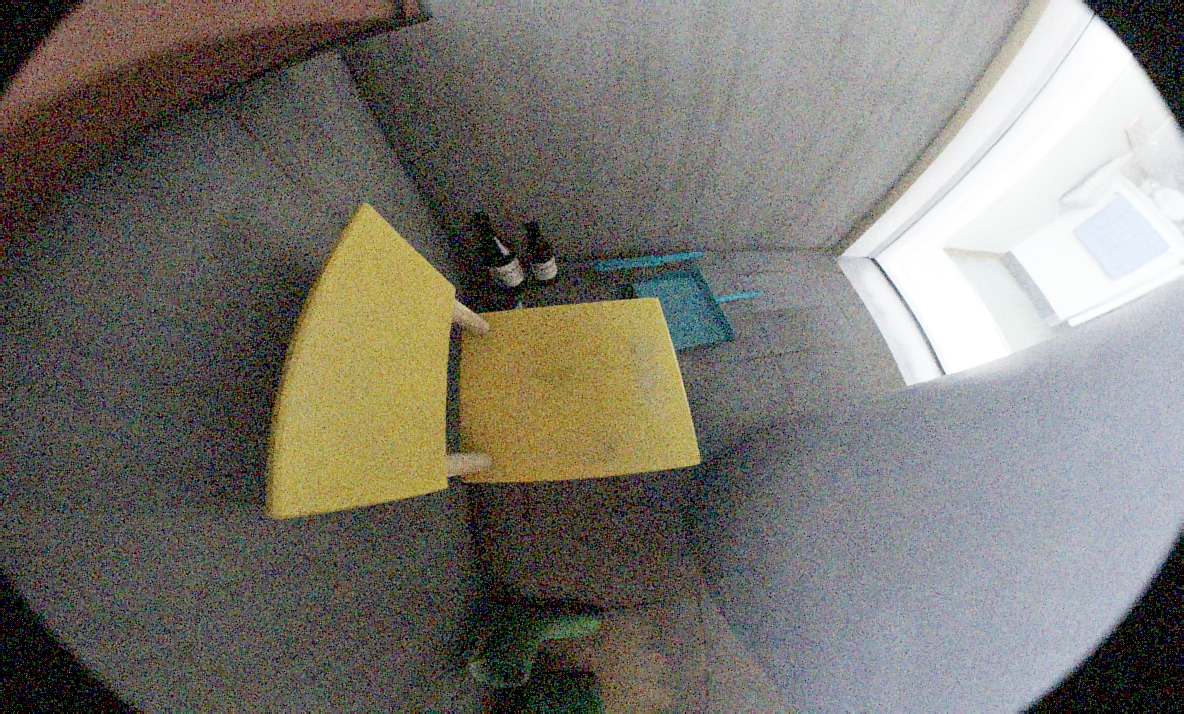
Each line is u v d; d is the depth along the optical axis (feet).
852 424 0.735
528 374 1.180
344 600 0.484
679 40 0.814
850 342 2.120
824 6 0.472
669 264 2.583
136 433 0.216
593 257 2.596
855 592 0.275
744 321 2.267
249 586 0.271
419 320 0.811
